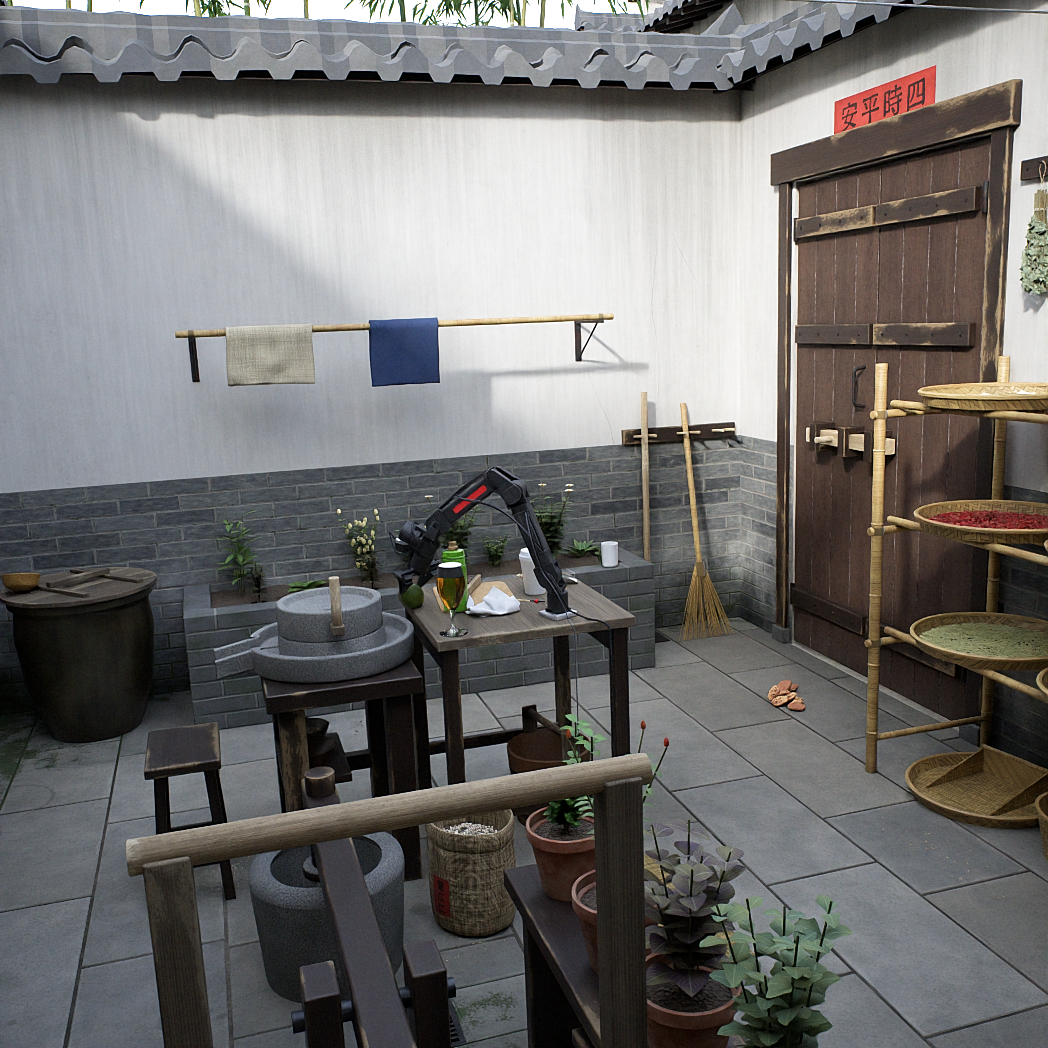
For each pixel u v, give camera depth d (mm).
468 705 4364
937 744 3786
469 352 4789
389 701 2892
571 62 4552
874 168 4125
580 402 4990
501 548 4880
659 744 3888
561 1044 2230
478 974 2565
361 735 4092
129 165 4241
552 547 4813
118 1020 2449
